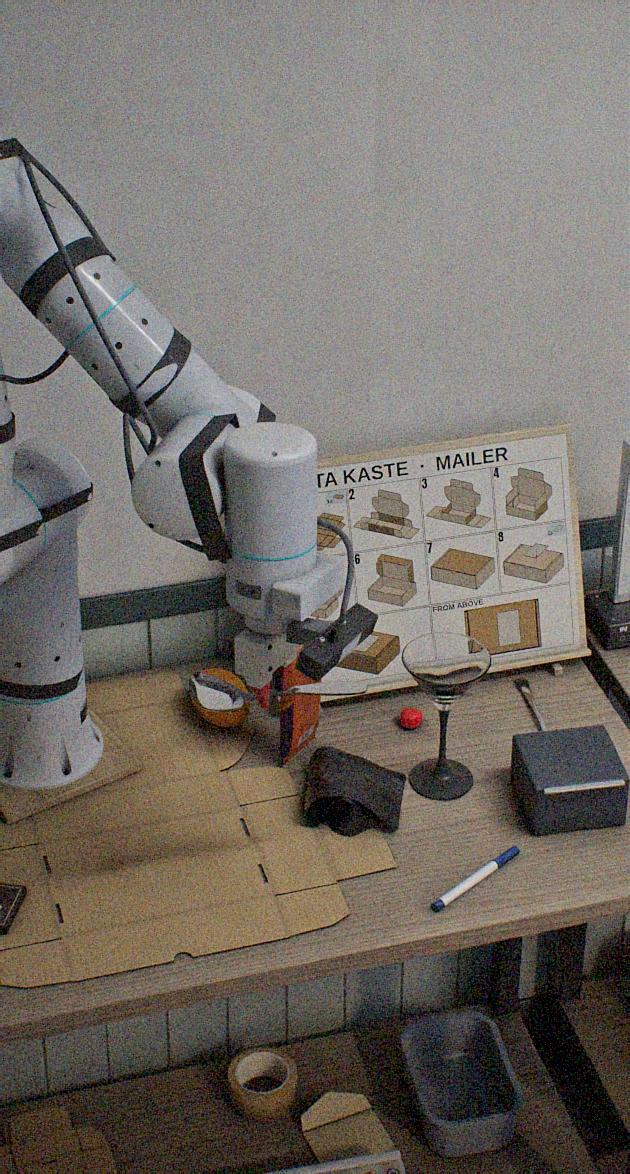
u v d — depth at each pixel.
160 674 2.749
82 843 2.455
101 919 2.344
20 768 2.517
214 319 2.537
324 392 2.637
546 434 2.709
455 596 2.713
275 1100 3.022
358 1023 3.243
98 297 2.168
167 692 2.715
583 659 2.931
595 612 2.828
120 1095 3.082
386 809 2.490
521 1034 3.196
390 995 3.233
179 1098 3.078
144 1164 2.973
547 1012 3.354
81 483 2.402
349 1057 3.151
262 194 2.470
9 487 2.296
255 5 2.347
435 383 2.680
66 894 2.379
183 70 2.361
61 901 2.369
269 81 2.399
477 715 2.684
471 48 2.453
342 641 2.148
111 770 2.554
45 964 2.282
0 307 2.444
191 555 2.705
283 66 2.395
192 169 2.427
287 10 2.362
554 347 2.706
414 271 2.586
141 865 2.423
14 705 2.477
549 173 2.571
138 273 2.475
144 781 2.556
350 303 2.582
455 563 2.705
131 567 2.687
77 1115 3.049
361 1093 3.090
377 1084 3.105
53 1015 2.222
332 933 2.332
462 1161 2.983
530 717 2.681
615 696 2.770
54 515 2.359
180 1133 3.022
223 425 2.160
